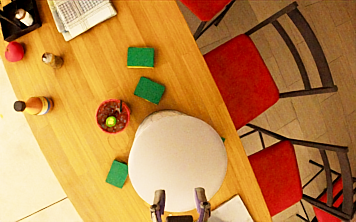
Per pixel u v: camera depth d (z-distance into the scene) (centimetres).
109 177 64.5
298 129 193.7
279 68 185.9
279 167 107.6
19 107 45.4
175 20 66.2
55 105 62.5
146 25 65.0
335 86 73.3
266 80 103.3
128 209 68.5
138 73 65.8
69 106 63.2
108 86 64.7
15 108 45.2
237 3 175.4
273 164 107.1
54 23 60.3
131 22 64.2
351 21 197.3
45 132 62.5
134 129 66.9
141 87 64.0
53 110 62.5
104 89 64.6
